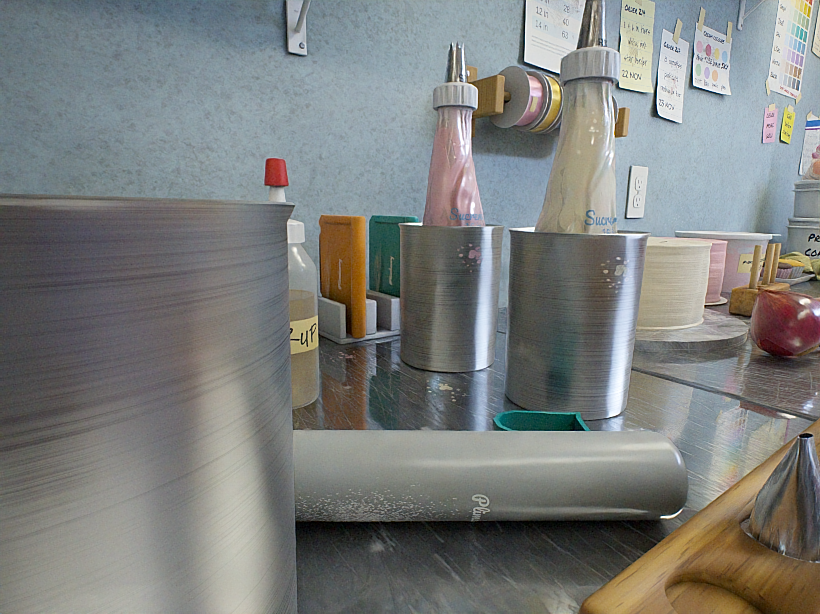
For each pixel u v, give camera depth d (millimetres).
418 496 220
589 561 213
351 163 677
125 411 69
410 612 185
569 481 222
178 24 526
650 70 1066
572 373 350
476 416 361
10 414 60
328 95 640
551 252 340
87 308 64
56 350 62
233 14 557
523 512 224
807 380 453
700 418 364
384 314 590
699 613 143
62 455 64
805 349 502
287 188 628
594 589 198
